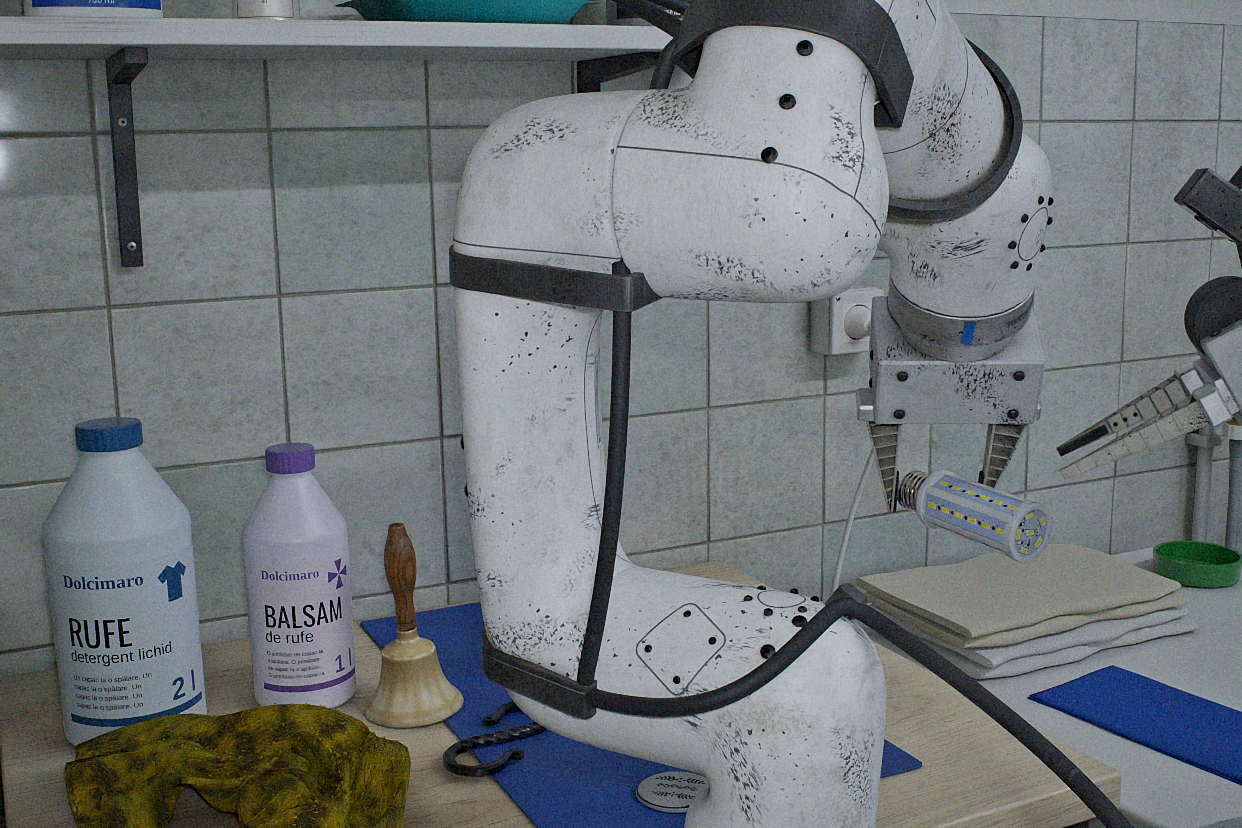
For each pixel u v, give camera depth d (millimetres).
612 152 497
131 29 1017
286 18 1122
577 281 510
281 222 1268
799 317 1532
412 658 1107
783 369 1534
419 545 1382
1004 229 673
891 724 1091
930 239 691
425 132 1312
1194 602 1506
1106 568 1458
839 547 1611
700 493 1515
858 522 1617
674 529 1508
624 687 549
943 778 997
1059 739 1171
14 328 1183
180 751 961
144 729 1013
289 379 1296
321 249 1288
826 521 1596
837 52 475
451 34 1124
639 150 490
